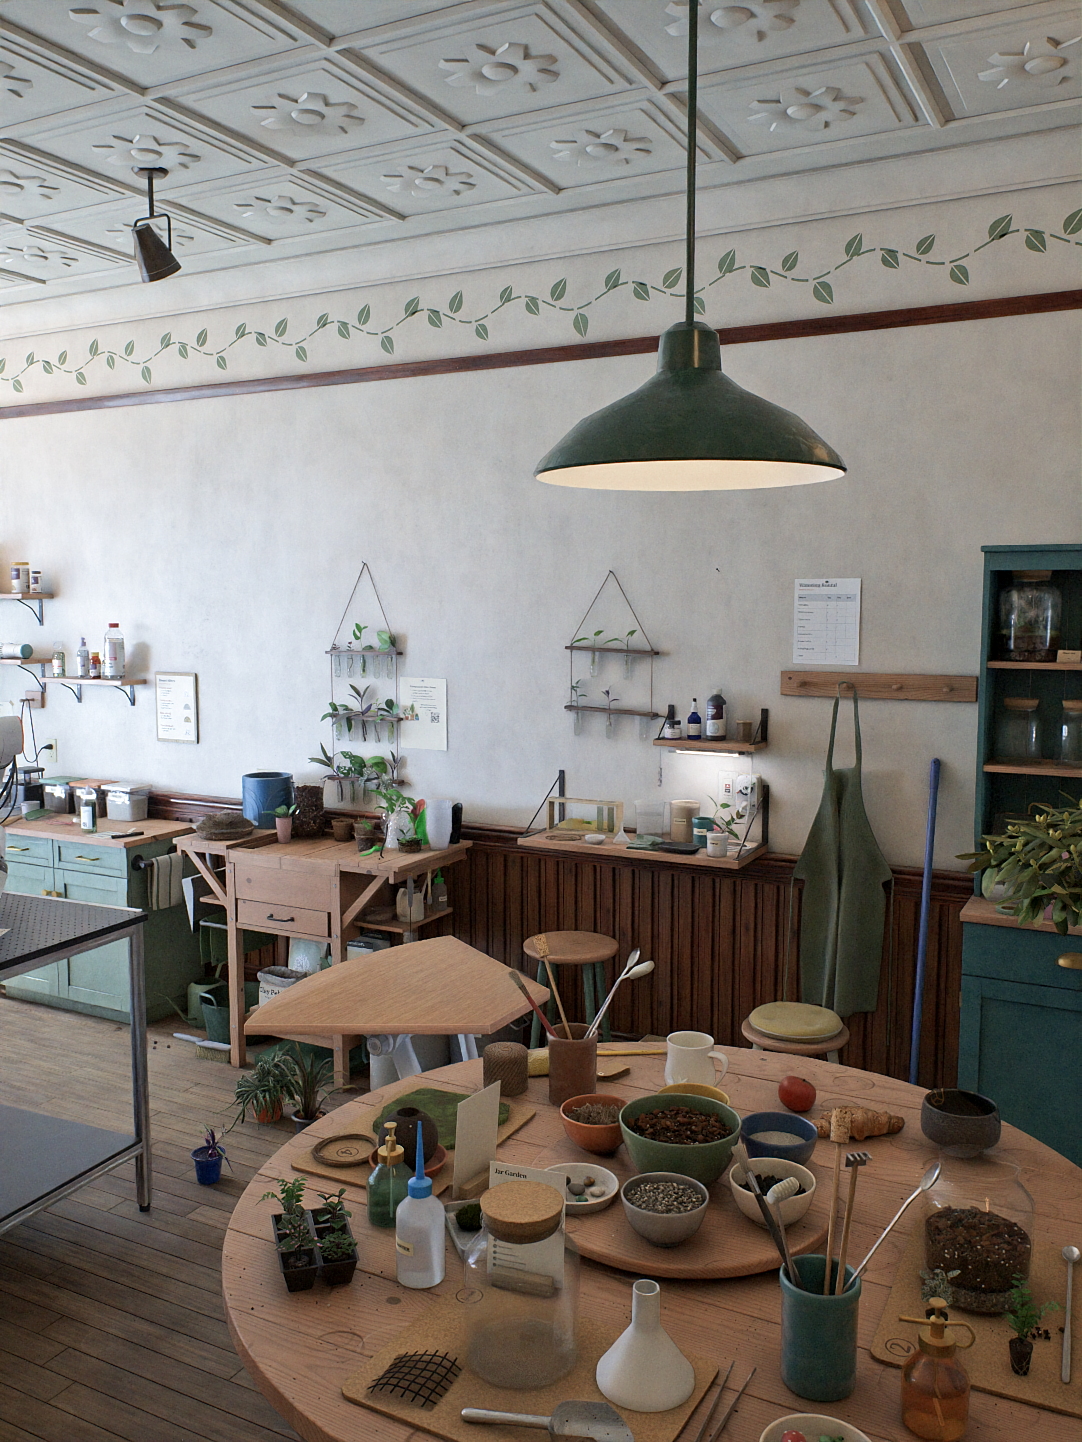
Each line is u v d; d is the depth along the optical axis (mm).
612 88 3118
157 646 5348
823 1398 1330
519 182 3828
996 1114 1896
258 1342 1441
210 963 5342
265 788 4804
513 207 4085
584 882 4432
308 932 4370
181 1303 3064
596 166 3674
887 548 3830
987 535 3687
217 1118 4150
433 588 4642
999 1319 1476
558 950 4069
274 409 4925
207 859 4810
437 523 4608
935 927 3851
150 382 5227
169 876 5015
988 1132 1881
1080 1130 3319
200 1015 5025
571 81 3067
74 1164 3327
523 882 4569
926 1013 3889
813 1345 1326
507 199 3995
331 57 2948
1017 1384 1354
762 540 4018
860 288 3797
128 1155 3450
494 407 4447
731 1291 1546
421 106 3215
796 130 3390
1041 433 3590
